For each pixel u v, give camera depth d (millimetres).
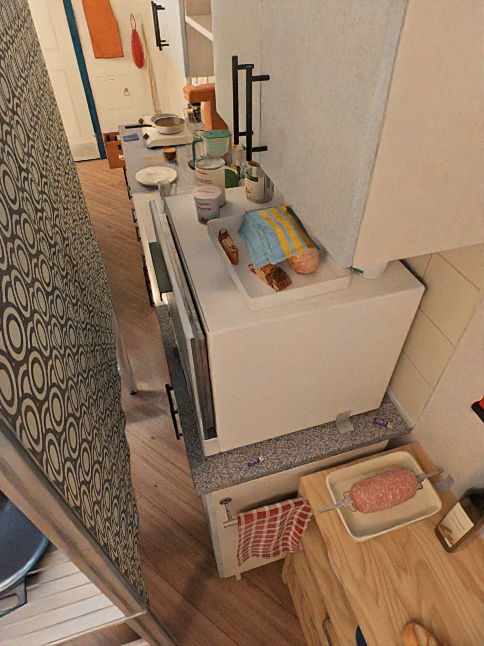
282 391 921
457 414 909
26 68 862
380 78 439
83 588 924
